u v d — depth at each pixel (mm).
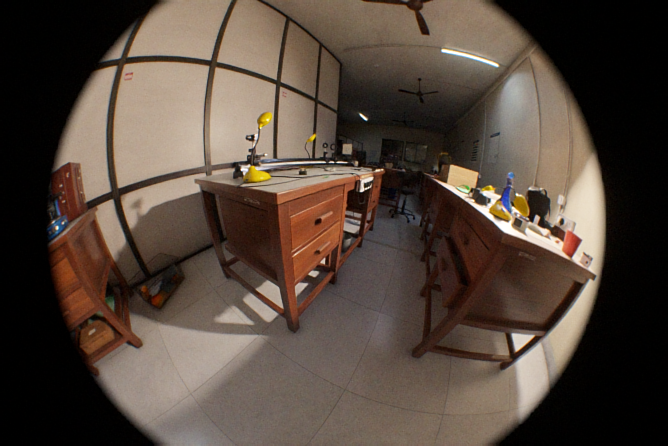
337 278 1320
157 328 537
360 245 1782
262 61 1248
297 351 712
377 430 279
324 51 2008
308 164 1093
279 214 490
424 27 663
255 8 590
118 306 373
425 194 2821
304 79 1979
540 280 216
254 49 1055
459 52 999
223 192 658
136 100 381
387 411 370
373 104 5332
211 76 871
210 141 1235
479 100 2132
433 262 1537
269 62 1332
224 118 1261
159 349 420
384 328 865
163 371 313
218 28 534
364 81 3435
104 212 424
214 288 1041
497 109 1437
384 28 1156
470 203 580
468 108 2949
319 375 587
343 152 1702
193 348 550
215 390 379
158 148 783
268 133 1864
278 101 1752
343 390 508
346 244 1653
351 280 1302
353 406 421
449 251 694
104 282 274
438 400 345
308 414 379
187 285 987
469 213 616
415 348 666
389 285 1244
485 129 2155
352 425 322
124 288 538
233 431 202
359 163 8095
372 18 971
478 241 465
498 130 1606
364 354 705
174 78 581
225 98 1155
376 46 1708
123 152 482
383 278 1328
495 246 333
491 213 444
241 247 822
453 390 364
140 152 636
